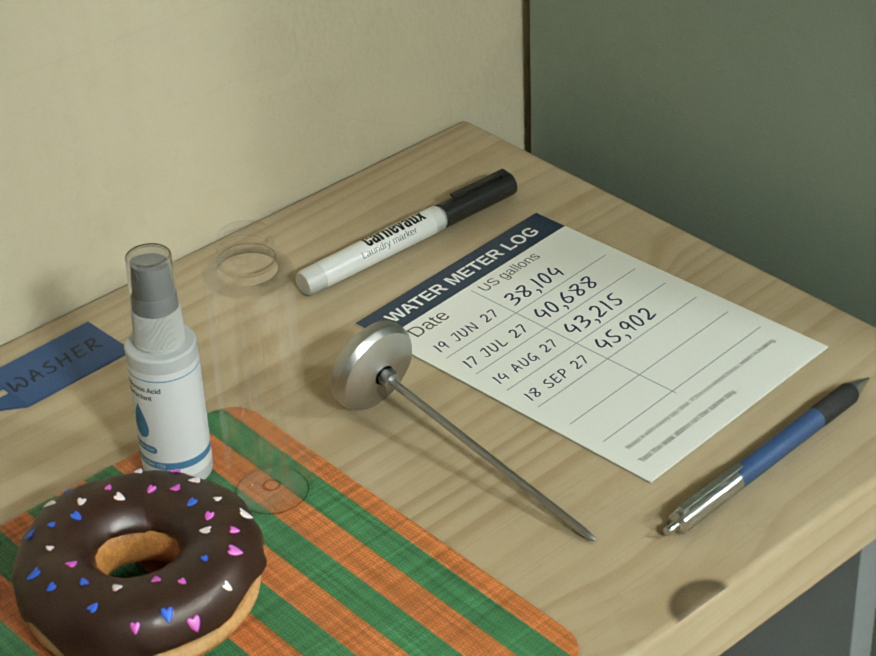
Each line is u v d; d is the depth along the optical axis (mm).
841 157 987
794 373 925
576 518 849
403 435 899
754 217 1051
